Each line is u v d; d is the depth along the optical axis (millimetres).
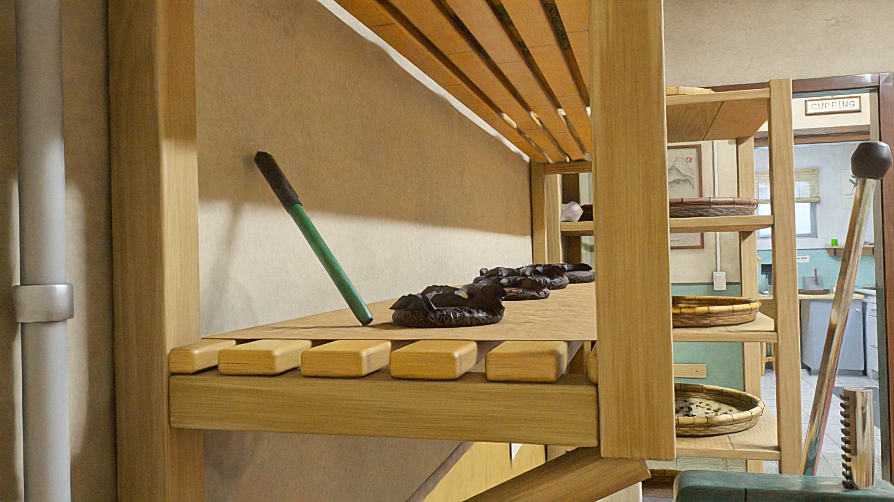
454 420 289
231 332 389
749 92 1592
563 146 1349
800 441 1559
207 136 416
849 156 7849
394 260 721
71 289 285
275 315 487
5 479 280
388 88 718
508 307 518
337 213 590
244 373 318
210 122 419
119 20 333
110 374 336
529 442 282
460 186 991
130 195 331
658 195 269
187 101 346
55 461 277
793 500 731
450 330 371
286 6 514
